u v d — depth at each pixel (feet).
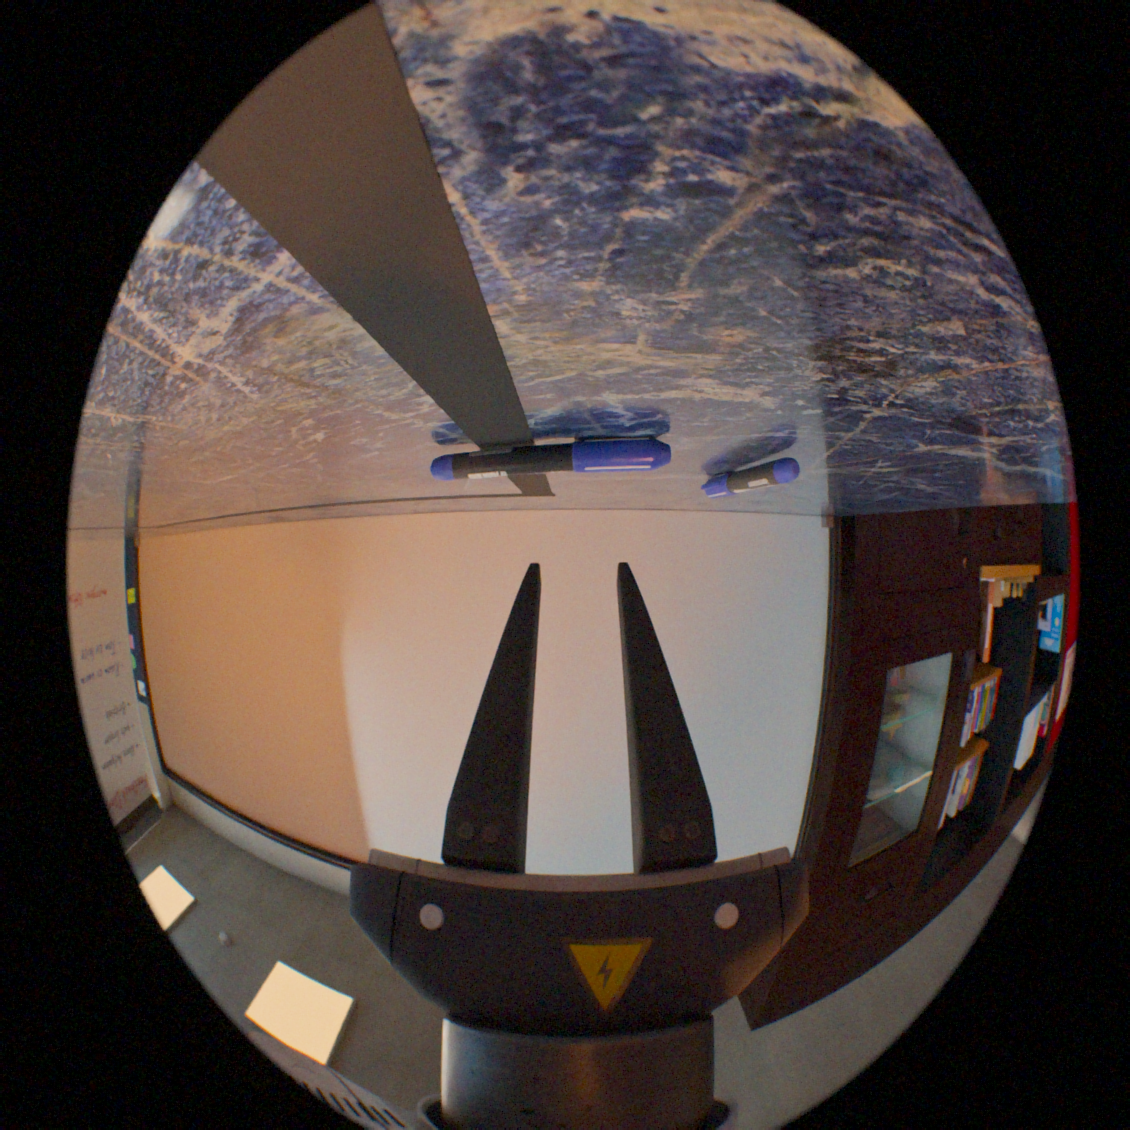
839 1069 2.284
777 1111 2.094
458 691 2.328
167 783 7.105
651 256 0.228
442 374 0.413
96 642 1.960
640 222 0.195
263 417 0.436
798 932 2.773
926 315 0.195
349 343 0.310
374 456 0.779
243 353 0.262
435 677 2.325
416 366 0.384
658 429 0.660
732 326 0.307
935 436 0.458
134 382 0.191
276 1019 2.987
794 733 2.348
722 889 0.251
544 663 2.323
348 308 0.252
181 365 0.224
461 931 0.234
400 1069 3.363
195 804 7.210
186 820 6.924
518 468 0.747
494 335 0.337
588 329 0.335
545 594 2.309
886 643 2.675
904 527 2.645
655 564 2.305
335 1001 4.247
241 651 2.320
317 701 2.332
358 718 2.335
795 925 0.224
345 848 2.375
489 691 0.398
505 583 2.306
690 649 2.323
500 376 0.434
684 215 0.184
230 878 6.007
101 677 1.987
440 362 0.382
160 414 0.292
